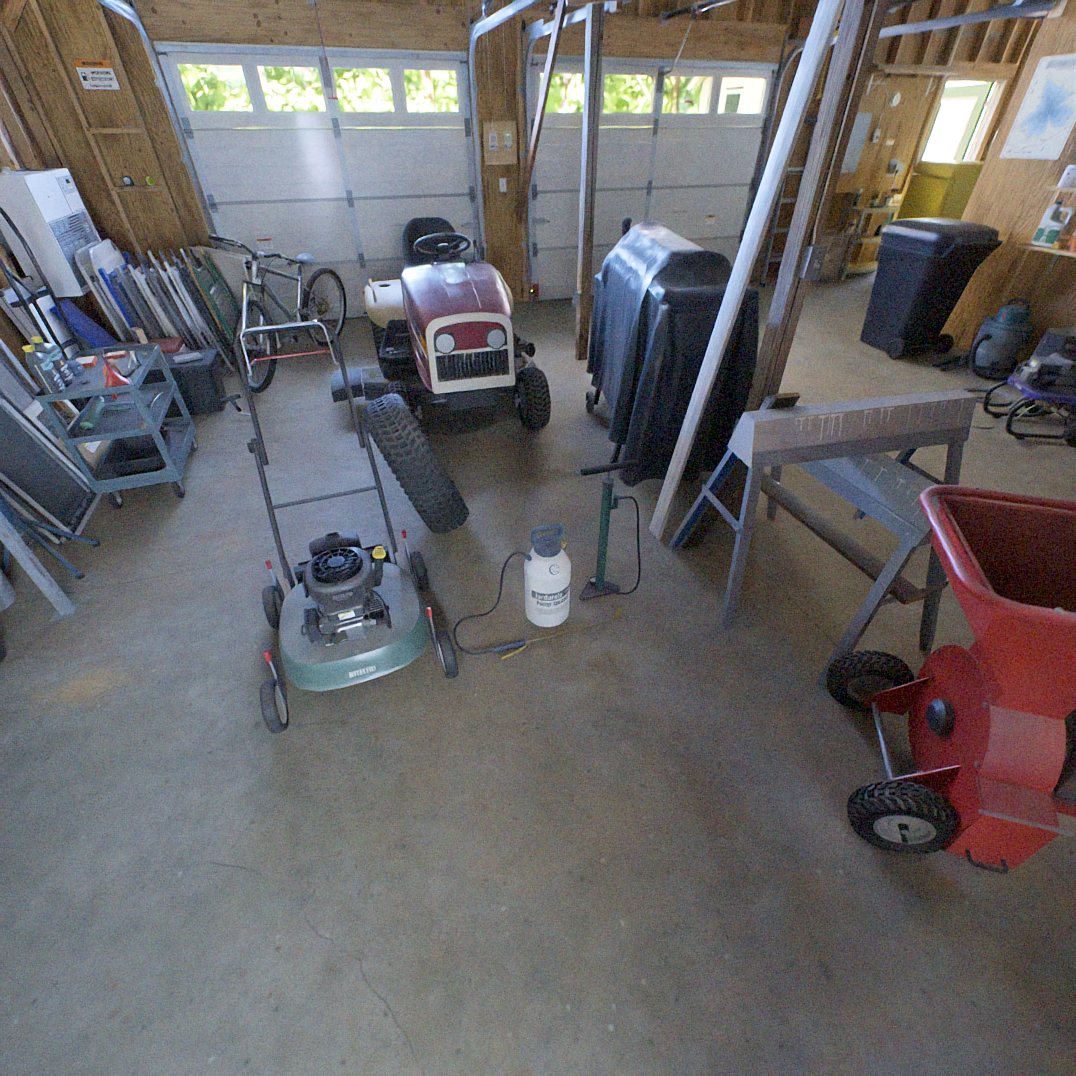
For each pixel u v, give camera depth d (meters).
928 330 4.620
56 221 3.681
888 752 1.601
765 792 1.645
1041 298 4.240
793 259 2.021
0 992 1.268
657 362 2.496
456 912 1.395
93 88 4.235
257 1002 1.253
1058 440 3.472
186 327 4.123
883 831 1.479
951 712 1.470
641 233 2.994
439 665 2.033
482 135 5.233
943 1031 1.211
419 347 2.964
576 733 1.805
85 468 2.663
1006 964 1.307
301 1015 1.234
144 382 3.562
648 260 2.694
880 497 1.777
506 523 2.758
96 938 1.352
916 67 5.846
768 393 2.340
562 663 2.040
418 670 2.015
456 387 2.976
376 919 1.383
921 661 2.045
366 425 2.242
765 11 5.393
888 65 5.739
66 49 4.076
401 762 1.724
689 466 2.834
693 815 1.590
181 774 1.693
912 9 5.739
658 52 5.229
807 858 1.496
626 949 1.332
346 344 5.019
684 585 2.385
